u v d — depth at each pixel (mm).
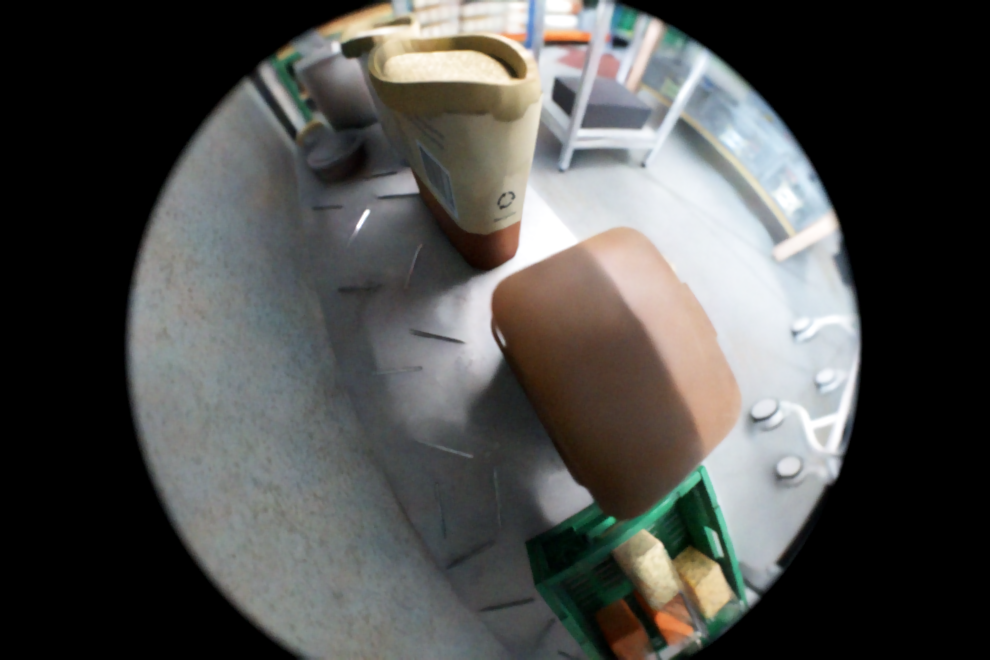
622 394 174
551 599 225
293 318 398
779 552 435
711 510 251
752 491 510
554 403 178
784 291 673
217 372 192
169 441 107
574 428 172
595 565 332
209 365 183
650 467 160
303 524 207
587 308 189
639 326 185
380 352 421
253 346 268
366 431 390
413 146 278
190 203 185
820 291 682
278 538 165
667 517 337
